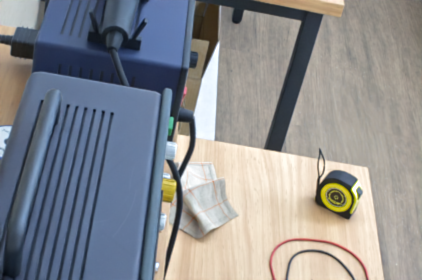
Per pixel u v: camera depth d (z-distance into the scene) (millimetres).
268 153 1565
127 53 902
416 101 3283
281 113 2050
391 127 3125
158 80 911
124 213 656
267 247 1388
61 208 650
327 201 1474
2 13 1418
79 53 895
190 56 1013
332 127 3057
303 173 1542
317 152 2936
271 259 1365
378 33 3610
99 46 902
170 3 991
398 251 2647
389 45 3554
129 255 625
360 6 3754
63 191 661
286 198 1484
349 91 3245
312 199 1494
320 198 1479
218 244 1373
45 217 637
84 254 621
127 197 669
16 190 655
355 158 2951
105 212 653
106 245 628
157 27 949
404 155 3015
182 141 1545
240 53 3296
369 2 3798
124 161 699
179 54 918
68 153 694
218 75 3162
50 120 664
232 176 1500
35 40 898
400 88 3328
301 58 1961
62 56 897
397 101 3257
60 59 899
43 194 654
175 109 930
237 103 3057
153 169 700
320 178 1540
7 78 1001
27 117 717
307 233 1429
